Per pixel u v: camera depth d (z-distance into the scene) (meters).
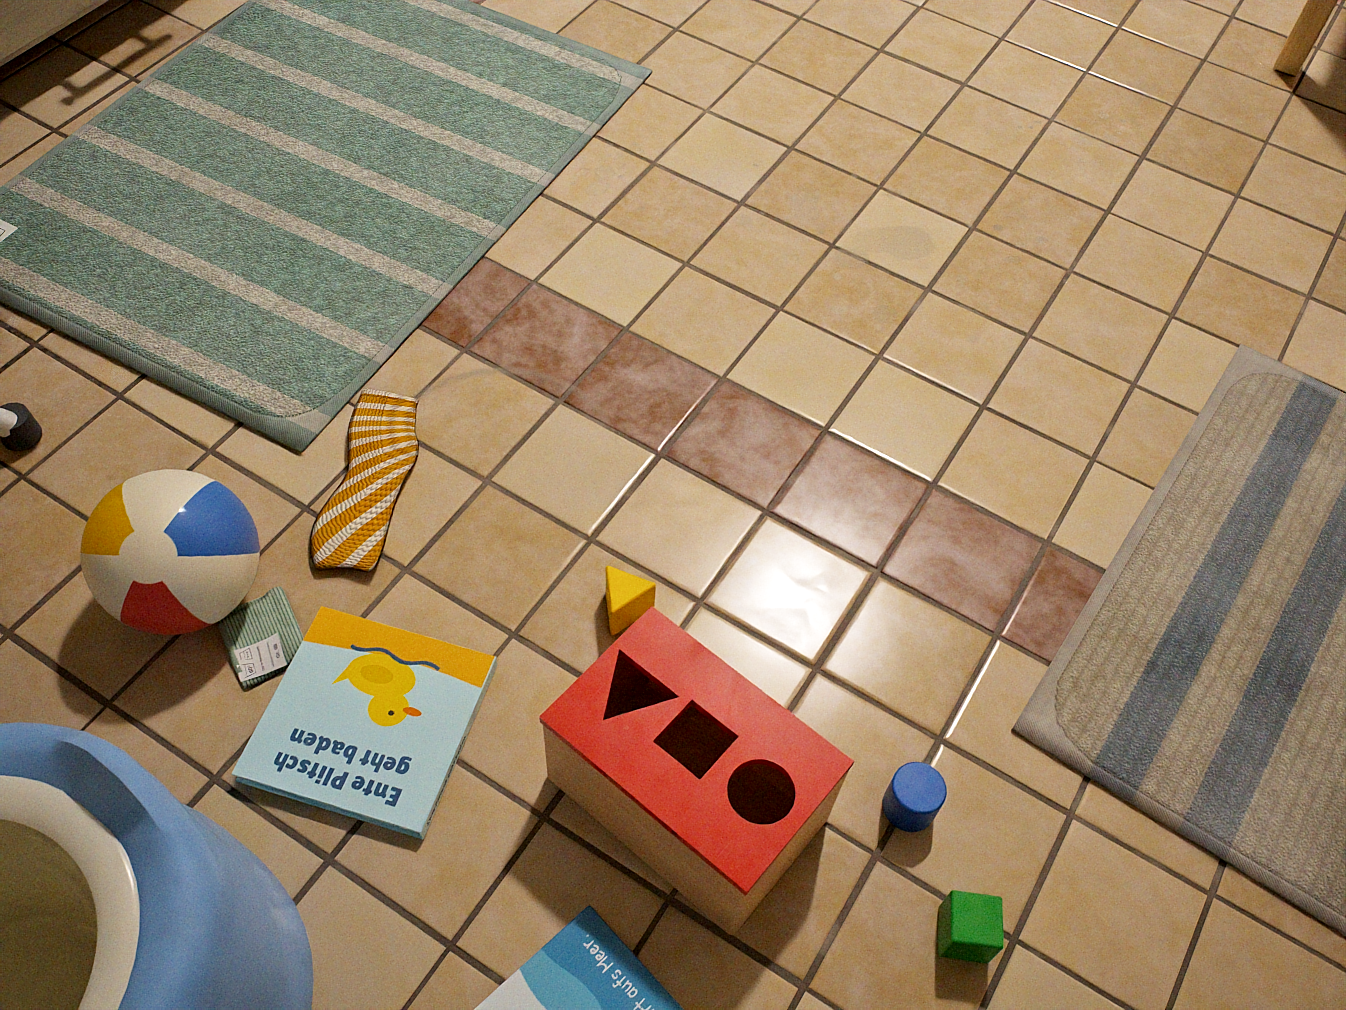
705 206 1.199
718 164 1.235
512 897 0.806
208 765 0.848
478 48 1.315
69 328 1.060
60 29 1.234
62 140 1.207
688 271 1.147
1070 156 1.271
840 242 1.179
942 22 1.396
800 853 0.833
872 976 0.789
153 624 0.841
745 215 1.194
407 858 0.817
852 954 0.796
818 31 1.374
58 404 1.020
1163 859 0.843
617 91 1.285
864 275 1.155
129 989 0.603
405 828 0.815
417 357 1.069
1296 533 1.002
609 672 0.793
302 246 1.132
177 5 1.342
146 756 0.849
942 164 1.253
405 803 0.824
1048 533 0.996
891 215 1.205
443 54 1.306
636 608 0.912
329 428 1.020
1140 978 0.797
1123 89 1.341
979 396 1.076
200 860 0.641
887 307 1.133
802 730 0.776
